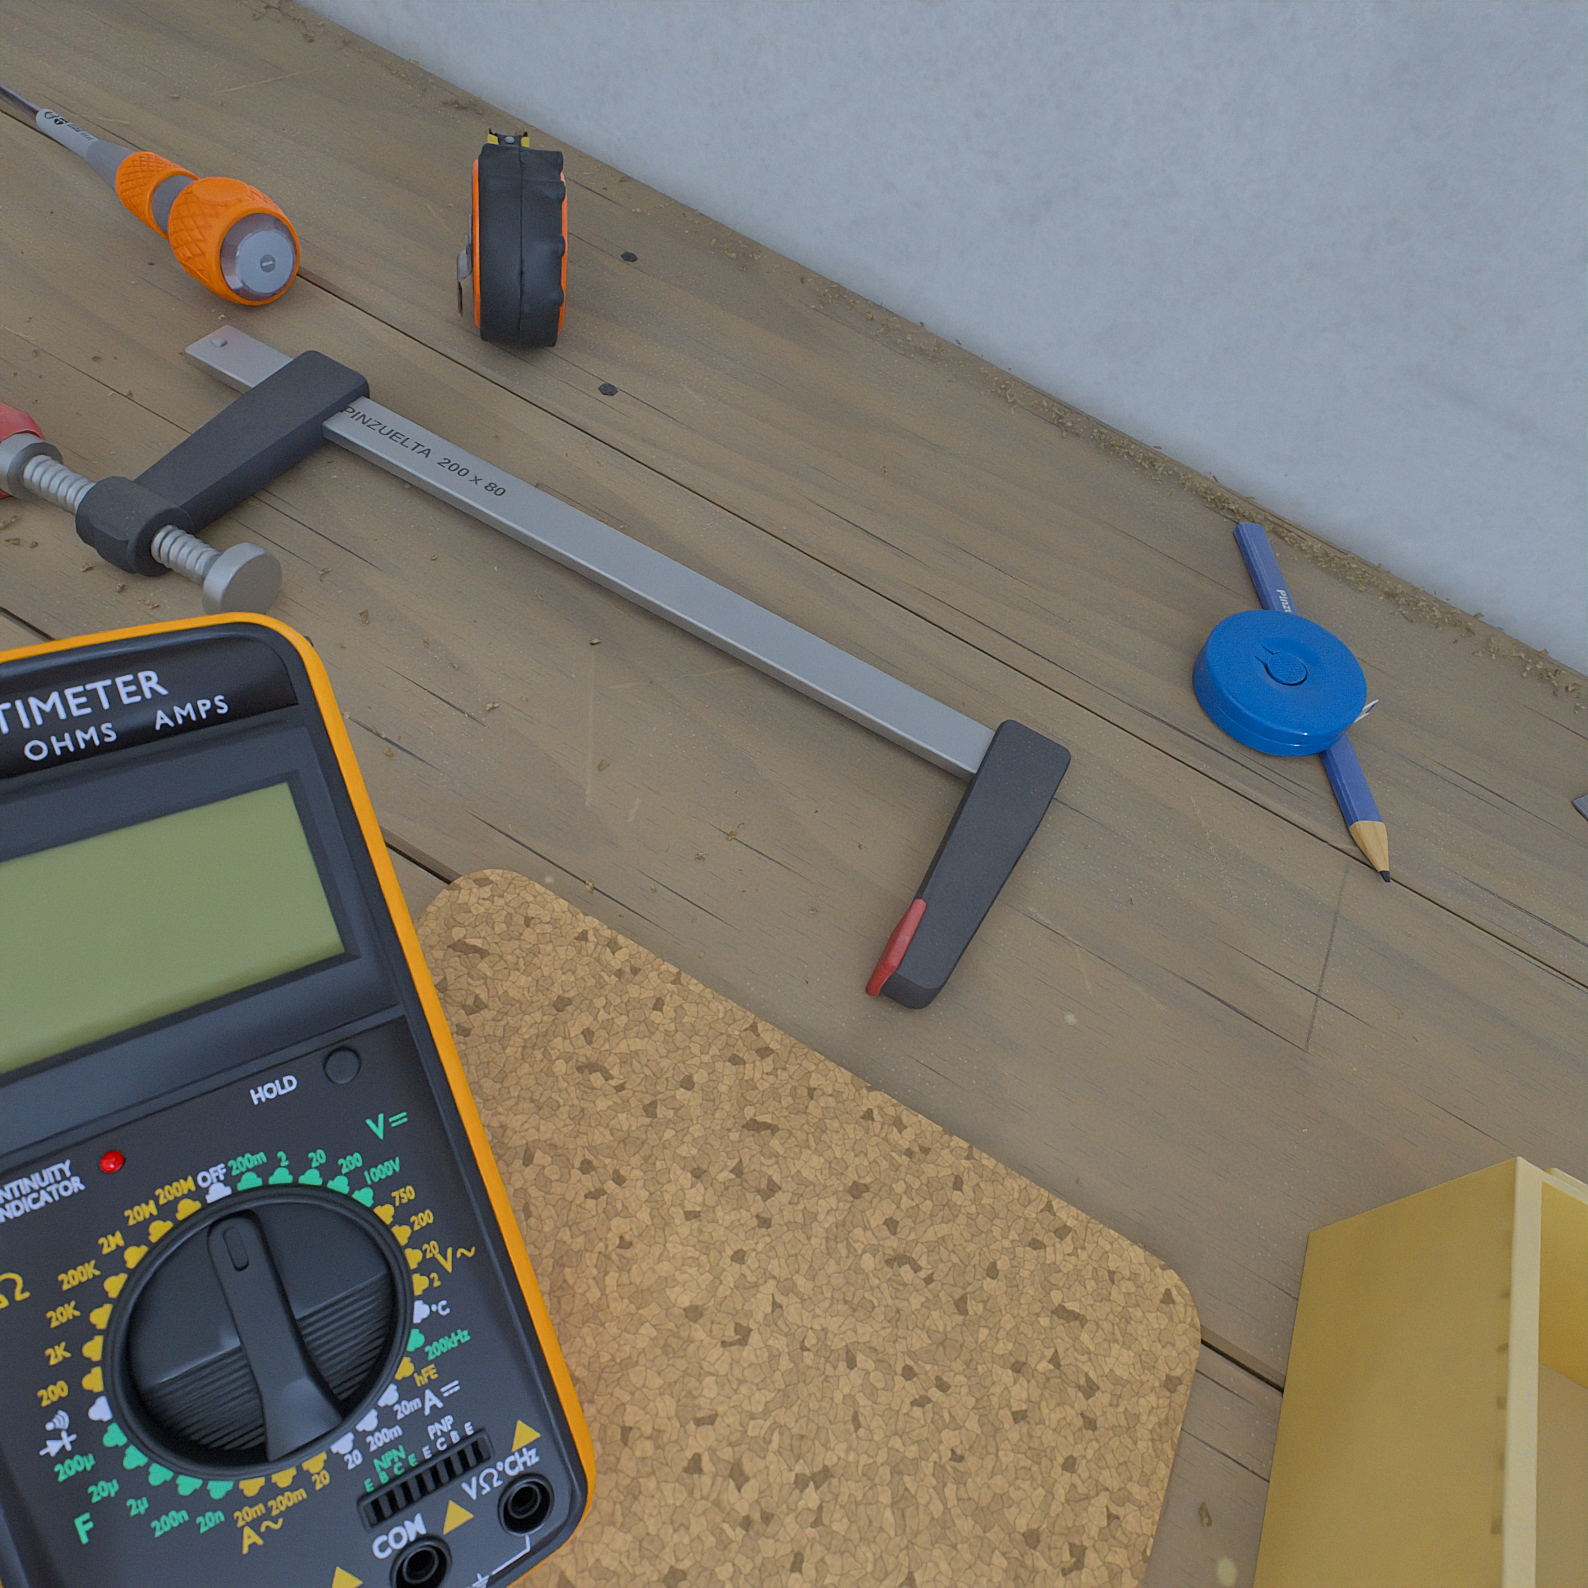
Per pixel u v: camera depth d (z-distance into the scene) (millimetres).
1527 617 498
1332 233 427
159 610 323
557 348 432
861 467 433
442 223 461
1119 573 433
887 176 495
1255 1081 319
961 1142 284
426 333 419
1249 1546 251
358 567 349
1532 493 461
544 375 421
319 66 507
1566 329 414
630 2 496
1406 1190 310
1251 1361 275
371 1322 193
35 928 173
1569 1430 280
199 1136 181
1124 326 493
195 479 328
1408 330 439
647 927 302
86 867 176
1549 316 413
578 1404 213
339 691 322
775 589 385
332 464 371
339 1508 185
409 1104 196
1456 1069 337
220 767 181
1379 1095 326
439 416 395
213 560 310
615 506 390
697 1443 233
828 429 442
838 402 453
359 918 192
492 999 277
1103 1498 245
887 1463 239
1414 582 511
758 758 343
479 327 408
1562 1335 273
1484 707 439
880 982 297
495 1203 202
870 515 418
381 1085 194
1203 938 343
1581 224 390
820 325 481
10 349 367
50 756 177
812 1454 237
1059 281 492
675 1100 273
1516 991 360
